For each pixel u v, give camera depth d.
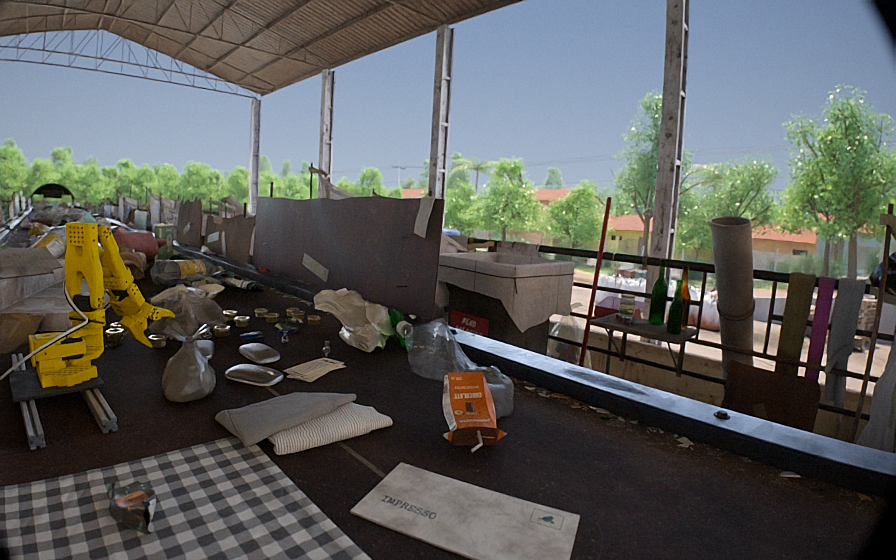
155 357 0.887
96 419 0.597
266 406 0.649
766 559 0.400
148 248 1.984
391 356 1.006
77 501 0.424
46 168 48.945
